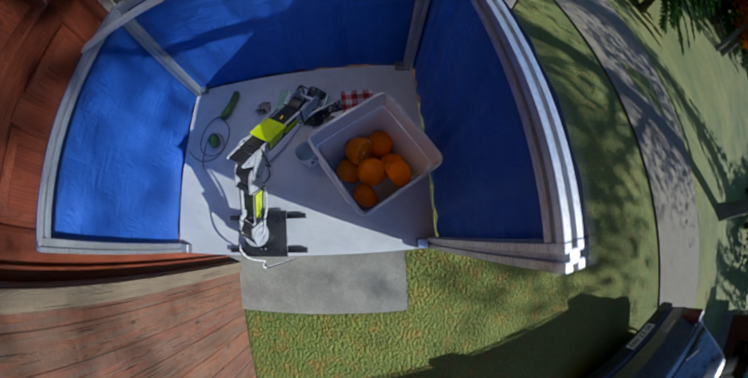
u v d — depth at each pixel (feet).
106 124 1.604
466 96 1.809
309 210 3.036
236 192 3.077
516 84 0.942
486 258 1.369
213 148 3.220
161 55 2.245
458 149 2.118
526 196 1.182
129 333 1.601
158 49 2.175
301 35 2.745
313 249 2.929
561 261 0.728
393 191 3.089
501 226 1.436
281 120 2.025
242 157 1.726
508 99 1.230
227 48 2.683
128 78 1.838
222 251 2.893
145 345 1.783
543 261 0.826
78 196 1.224
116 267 1.878
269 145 1.875
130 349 1.502
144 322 1.932
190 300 3.070
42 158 0.898
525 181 1.174
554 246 0.761
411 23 2.613
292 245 2.936
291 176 3.132
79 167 1.244
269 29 2.539
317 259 5.112
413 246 2.947
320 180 3.123
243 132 3.274
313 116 2.407
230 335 3.978
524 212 1.190
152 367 1.719
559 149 0.802
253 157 1.747
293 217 2.948
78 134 1.209
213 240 2.922
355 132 2.645
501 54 0.999
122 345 1.406
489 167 1.585
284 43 2.874
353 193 3.080
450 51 1.959
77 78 0.996
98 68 1.319
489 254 1.334
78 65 0.992
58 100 1.034
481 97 1.598
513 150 1.270
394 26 2.711
